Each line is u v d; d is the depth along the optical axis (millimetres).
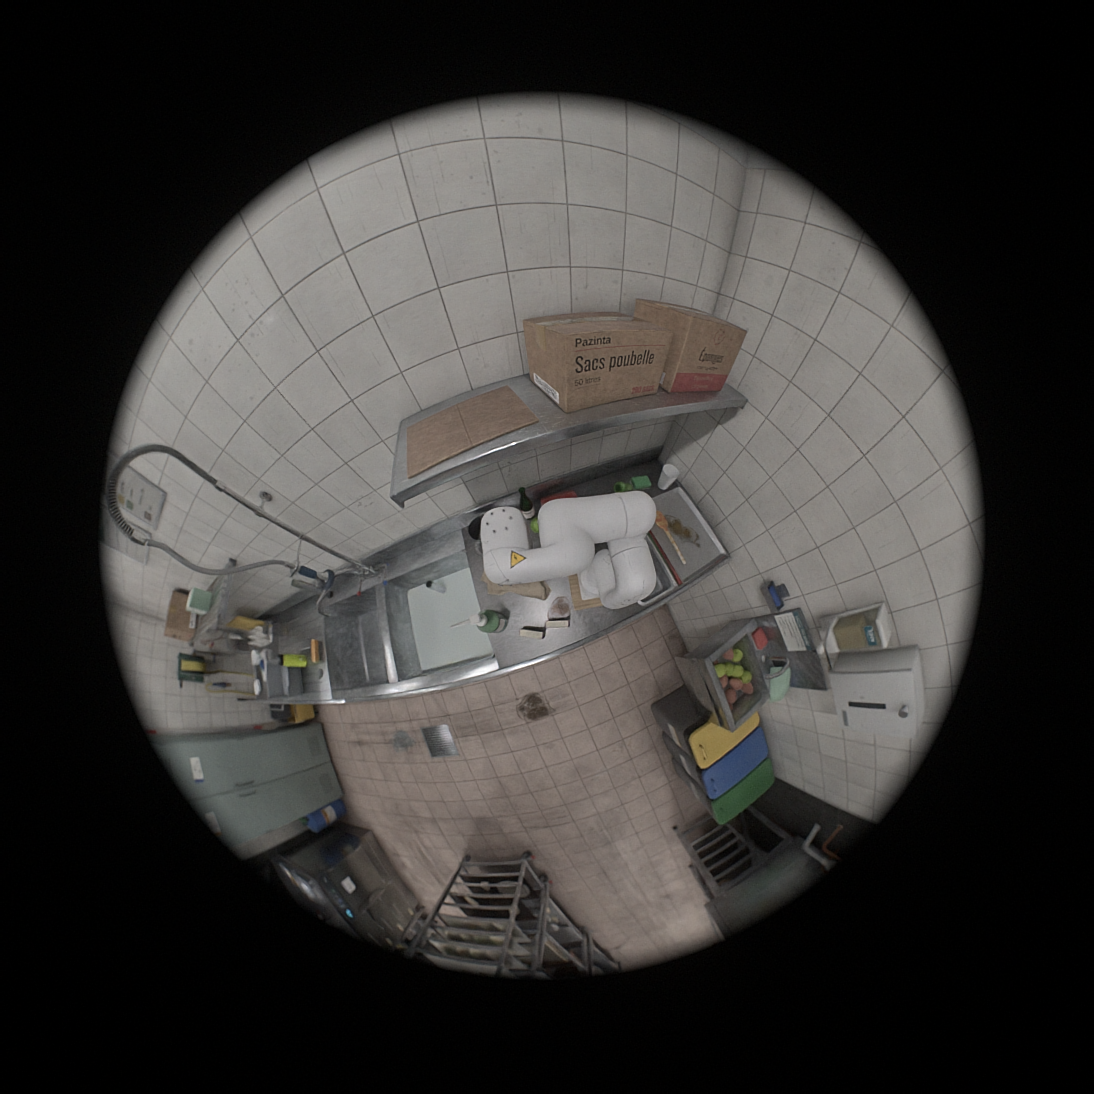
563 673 1428
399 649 808
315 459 409
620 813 812
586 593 784
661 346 300
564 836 741
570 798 937
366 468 533
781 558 531
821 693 304
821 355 164
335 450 429
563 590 832
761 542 615
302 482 431
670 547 815
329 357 244
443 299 266
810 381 233
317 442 378
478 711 1327
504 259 227
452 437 382
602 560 572
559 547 288
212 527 255
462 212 115
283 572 651
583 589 775
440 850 606
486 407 419
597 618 771
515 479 875
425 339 327
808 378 235
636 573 350
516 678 1436
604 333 258
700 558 778
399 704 1341
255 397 181
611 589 529
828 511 314
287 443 320
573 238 202
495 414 401
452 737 1223
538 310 352
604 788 954
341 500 571
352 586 912
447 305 281
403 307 245
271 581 639
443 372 415
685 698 1050
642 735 1132
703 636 1146
